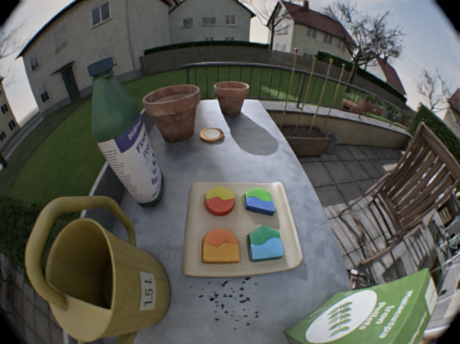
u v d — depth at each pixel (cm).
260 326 13.7
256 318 14.6
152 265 15.9
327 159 175.6
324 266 19.2
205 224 23.3
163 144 40.8
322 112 164.3
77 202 9.3
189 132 41.1
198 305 16.0
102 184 21.8
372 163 175.9
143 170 21.3
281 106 162.6
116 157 16.9
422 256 59.5
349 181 149.4
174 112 31.8
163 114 31.5
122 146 16.4
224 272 18.3
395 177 61.7
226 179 32.4
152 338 11.1
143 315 9.3
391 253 80.7
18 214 30.5
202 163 35.6
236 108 50.2
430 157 30.3
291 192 30.2
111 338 8.8
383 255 82.2
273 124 49.6
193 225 23.0
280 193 28.2
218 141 41.7
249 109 57.6
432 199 29.5
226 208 24.1
